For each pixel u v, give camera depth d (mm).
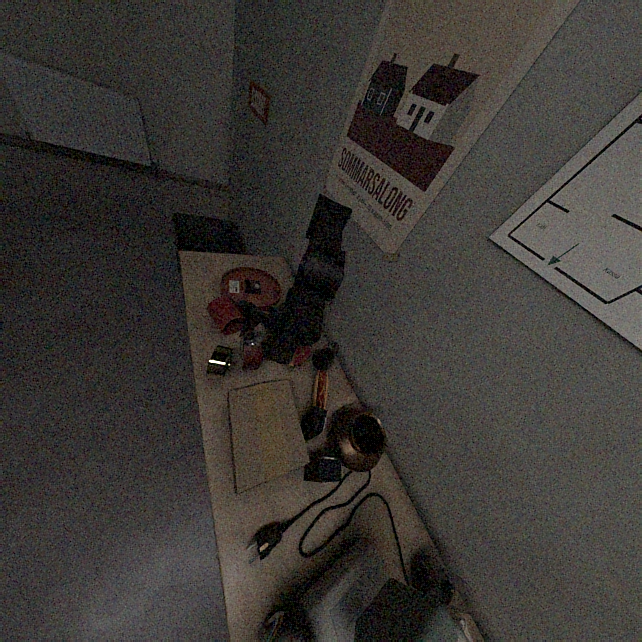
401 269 490
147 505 857
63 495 789
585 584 298
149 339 1272
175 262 1738
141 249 1684
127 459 917
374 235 542
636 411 244
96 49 1671
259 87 1040
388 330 548
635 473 250
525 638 371
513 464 354
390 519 497
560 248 276
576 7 239
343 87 568
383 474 557
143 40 1731
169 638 692
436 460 478
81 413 950
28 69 1567
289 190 918
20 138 1847
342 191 624
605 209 242
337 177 635
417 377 492
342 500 483
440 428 459
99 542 756
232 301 695
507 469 362
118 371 1107
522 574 363
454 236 385
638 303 232
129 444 949
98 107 1848
